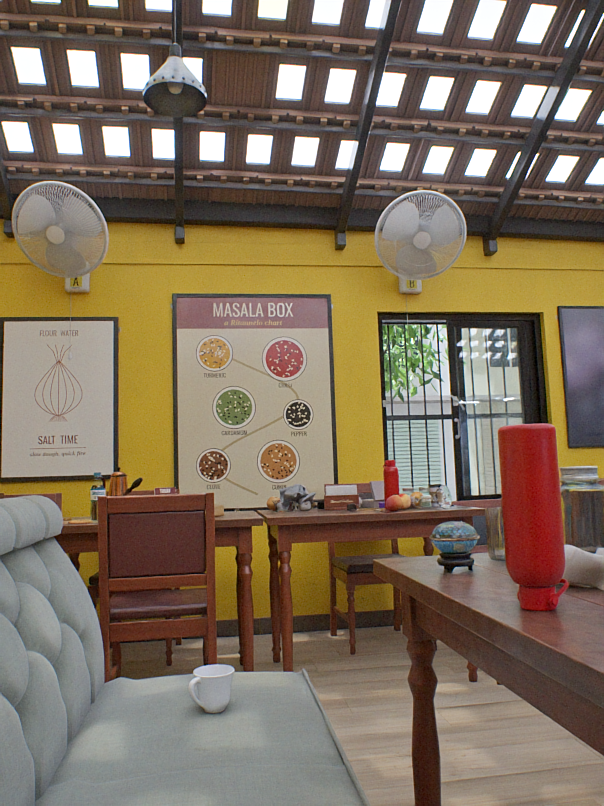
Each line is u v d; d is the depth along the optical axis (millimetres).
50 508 1617
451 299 4226
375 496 3251
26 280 3878
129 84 3368
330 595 3739
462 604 863
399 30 3226
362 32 3224
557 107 3461
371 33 3231
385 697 2665
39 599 1304
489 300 4261
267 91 3445
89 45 3165
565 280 4353
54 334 3843
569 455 4211
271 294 4045
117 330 3892
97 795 1039
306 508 3181
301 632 3846
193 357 3938
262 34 3182
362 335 4117
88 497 3782
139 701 1458
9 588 1192
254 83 3392
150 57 3239
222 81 3377
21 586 1284
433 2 3128
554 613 779
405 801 1797
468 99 3548
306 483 3940
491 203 4148
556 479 805
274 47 3218
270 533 3274
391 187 3990
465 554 1129
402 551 3992
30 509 1458
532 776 1912
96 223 3516
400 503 2870
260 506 3888
